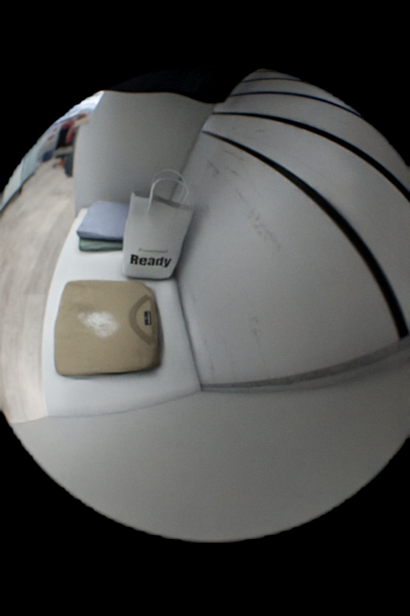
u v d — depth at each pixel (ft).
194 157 1.502
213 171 1.134
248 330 0.887
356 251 0.378
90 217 1.416
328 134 0.300
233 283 0.994
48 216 2.406
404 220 0.183
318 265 0.518
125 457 0.285
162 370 1.358
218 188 1.083
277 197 0.642
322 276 0.508
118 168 1.435
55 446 0.202
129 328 1.218
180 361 1.493
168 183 1.973
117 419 0.741
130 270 1.510
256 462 0.216
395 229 0.228
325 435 0.204
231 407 0.678
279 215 0.651
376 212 0.276
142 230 1.214
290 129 0.445
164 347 1.483
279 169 0.635
